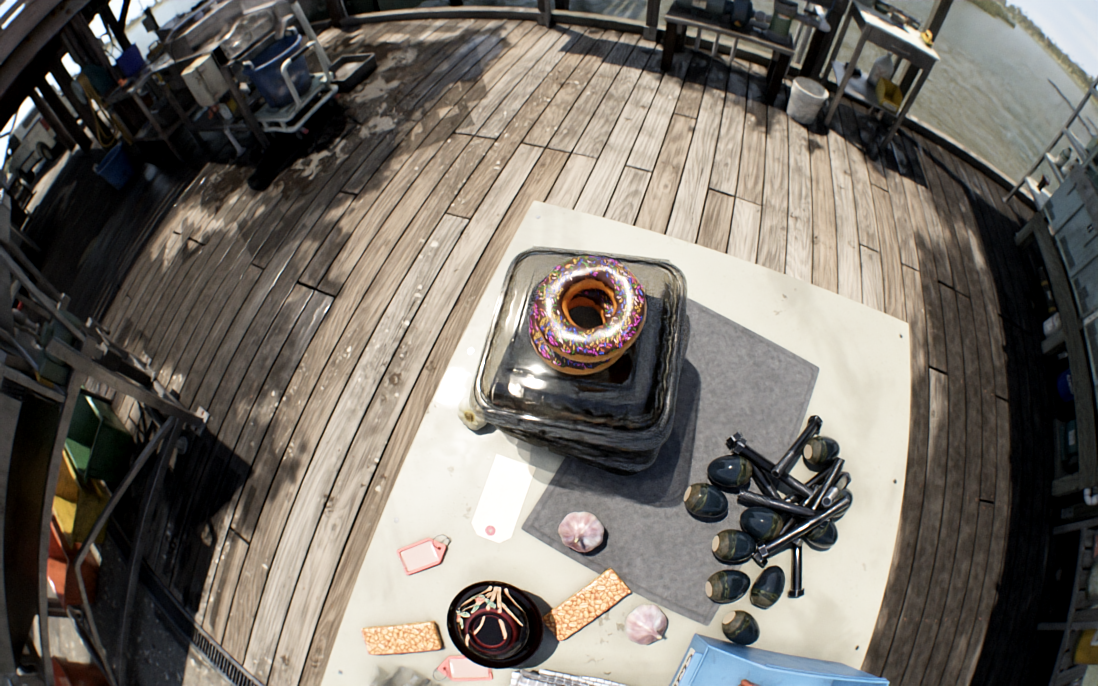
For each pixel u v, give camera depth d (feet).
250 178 7.071
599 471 1.856
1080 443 3.263
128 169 7.949
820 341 2.123
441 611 1.579
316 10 10.662
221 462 4.491
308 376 5.079
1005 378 4.739
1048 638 2.360
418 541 1.724
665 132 7.010
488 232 6.022
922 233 6.087
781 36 6.430
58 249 7.283
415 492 1.827
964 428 4.457
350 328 5.386
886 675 3.064
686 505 1.693
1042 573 3.056
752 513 1.638
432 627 1.505
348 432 4.751
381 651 1.433
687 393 2.007
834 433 1.894
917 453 4.386
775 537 1.572
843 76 6.221
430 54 8.743
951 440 4.404
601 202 6.233
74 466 3.517
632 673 1.443
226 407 4.858
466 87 7.850
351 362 5.164
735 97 7.633
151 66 5.809
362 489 4.445
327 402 4.920
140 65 6.163
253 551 3.984
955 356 4.981
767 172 6.583
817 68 7.517
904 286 5.567
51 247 7.473
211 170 7.473
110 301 5.886
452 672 1.432
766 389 2.001
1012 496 3.839
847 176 6.647
